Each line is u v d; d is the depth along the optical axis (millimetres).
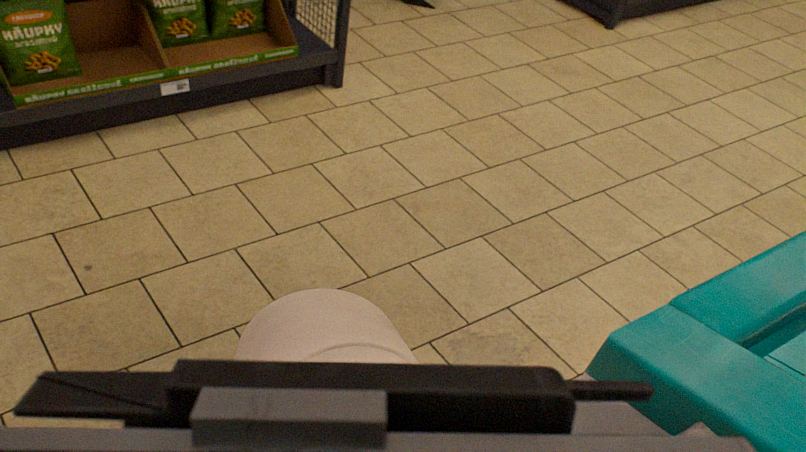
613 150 2035
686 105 2292
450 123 2038
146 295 1418
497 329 1464
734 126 2227
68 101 1644
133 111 1817
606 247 1705
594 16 2744
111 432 86
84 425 1189
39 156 1703
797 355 454
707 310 460
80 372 97
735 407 387
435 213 1723
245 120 1923
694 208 1870
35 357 1277
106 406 90
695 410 397
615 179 1926
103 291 1412
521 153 1966
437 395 90
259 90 1995
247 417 83
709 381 404
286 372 92
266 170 1769
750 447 89
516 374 95
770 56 2663
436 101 2120
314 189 1736
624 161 1999
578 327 1496
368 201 1726
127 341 1328
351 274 1532
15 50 1591
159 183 1682
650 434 442
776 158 2112
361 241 1615
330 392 88
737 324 454
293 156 1827
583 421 495
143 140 1800
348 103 2052
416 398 90
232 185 1709
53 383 95
